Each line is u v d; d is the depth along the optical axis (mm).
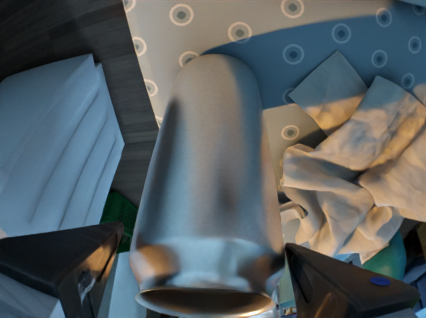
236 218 89
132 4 158
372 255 322
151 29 174
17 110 693
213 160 106
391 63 180
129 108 1266
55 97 745
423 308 2149
